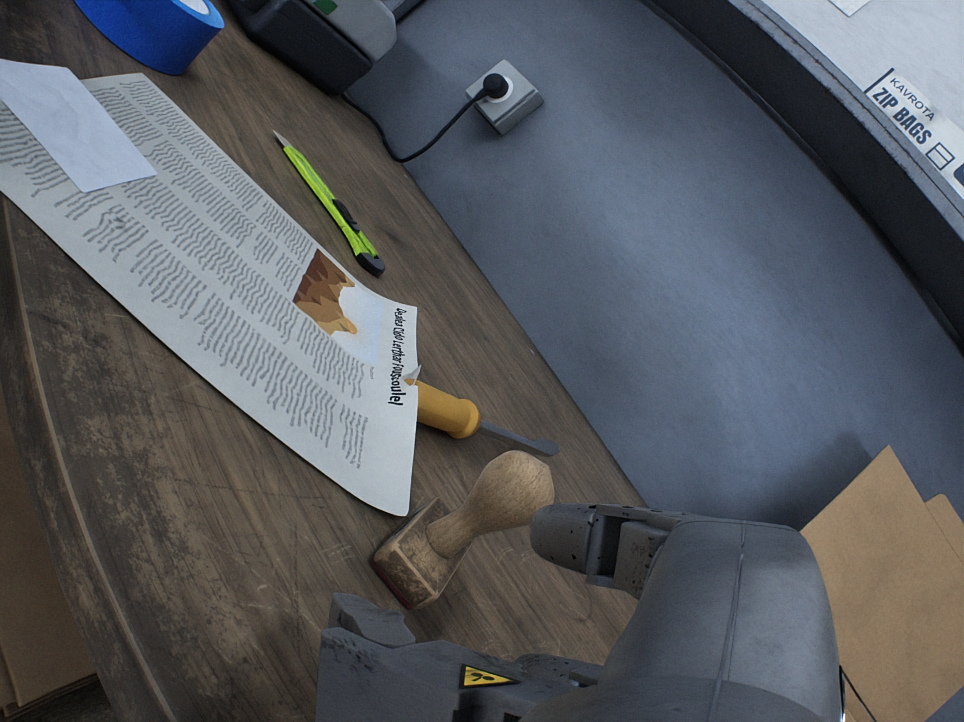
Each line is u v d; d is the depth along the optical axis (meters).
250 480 0.210
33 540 0.582
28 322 0.157
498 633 0.278
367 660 0.098
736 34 0.670
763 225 0.764
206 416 0.212
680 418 0.790
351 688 0.098
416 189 0.910
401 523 0.277
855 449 0.694
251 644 0.159
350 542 0.236
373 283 0.467
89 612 0.132
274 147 0.479
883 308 0.691
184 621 0.144
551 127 0.892
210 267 0.275
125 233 0.228
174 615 0.142
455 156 0.949
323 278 0.386
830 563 0.545
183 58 0.373
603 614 0.402
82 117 0.244
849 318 0.710
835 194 0.725
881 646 0.510
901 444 0.667
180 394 0.206
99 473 0.151
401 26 1.019
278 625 0.173
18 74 0.219
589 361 0.843
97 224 0.214
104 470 0.154
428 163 0.967
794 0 0.753
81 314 0.182
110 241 0.216
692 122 0.810
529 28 0.920
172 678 0.127
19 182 0.183
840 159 0.664
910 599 0.522
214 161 0.355
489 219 0.918
